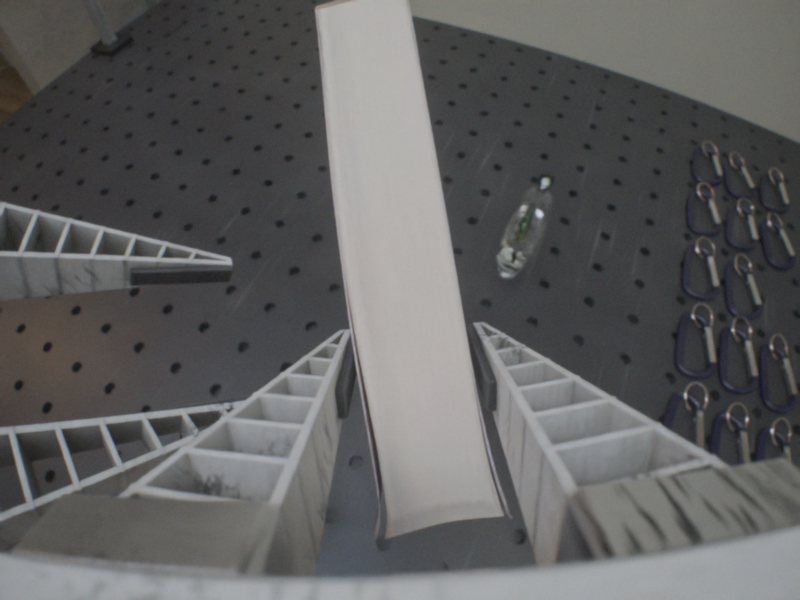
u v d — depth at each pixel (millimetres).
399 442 90
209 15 767
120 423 96
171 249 136
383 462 90
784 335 441
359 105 100
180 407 108
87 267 118
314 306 455
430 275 95
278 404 77
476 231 506
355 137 99
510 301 460
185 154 569
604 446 57
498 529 352
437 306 94
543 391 75
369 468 376
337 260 484
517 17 680
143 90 647
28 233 110
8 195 539
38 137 599
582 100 636
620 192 541
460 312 94
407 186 98
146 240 131
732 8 520
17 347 426
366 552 343
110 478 88
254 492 59
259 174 549
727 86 610
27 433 83
